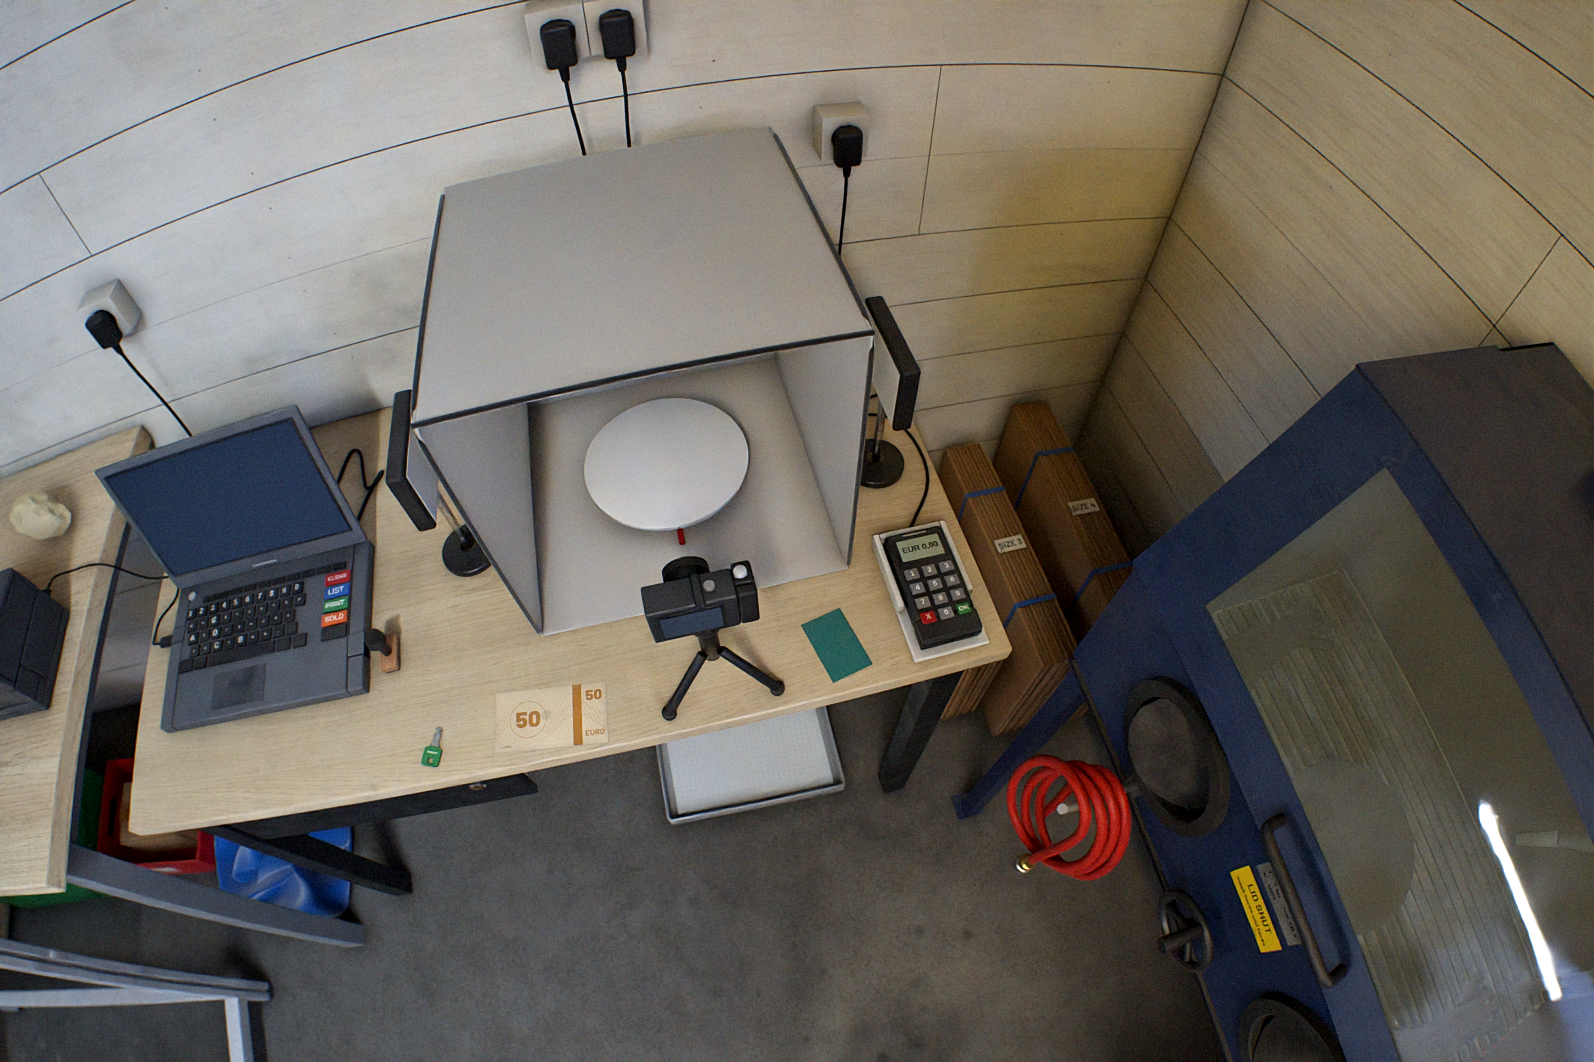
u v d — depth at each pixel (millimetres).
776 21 792
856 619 935
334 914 1355
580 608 932
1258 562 584
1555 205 533
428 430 608
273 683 839
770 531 997
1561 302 563
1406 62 651
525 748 835
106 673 1450
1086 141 1040
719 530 997
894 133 968
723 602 716
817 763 1611
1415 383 499
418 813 957
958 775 1605
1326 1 724
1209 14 868
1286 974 545
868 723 1668
